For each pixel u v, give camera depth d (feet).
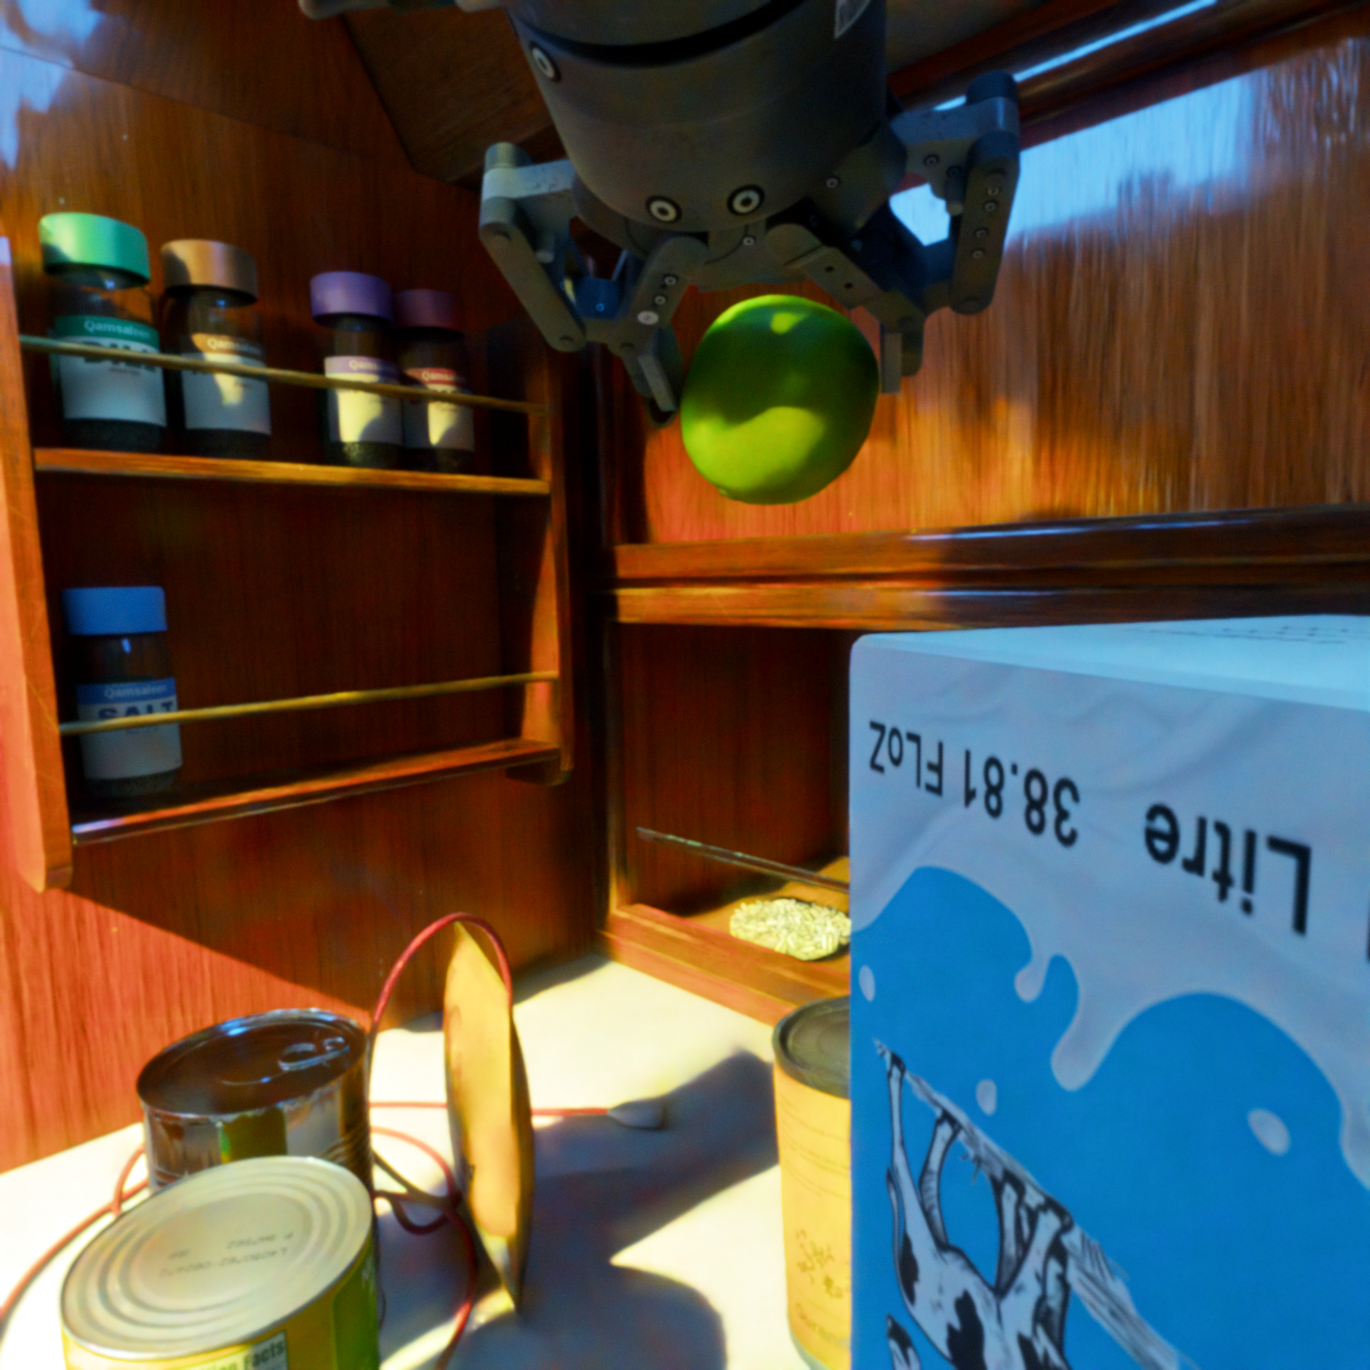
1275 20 1.182
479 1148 1.165
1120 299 1.362
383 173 1.806
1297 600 1.161
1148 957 0.244
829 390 0.998
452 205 1.911
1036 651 0.296
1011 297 1.474
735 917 2.244
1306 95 1.184
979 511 1.548
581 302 0.968
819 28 0.569
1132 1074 0.252
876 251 0.857
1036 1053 0.290
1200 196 1.278
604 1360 1.117
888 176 0.751
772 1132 1.566
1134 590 1.296
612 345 0.983
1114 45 1.245
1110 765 0.253
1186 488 1.326
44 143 1.433
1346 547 1.121
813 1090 1.042
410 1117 1.632
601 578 2.096
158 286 1.554
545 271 0.875
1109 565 1.318
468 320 1.955
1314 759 0.197
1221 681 0.222
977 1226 0.326
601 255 1.988
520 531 1.971
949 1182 0.342
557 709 1.943
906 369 1.033
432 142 1.897
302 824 1.789
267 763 1.734
